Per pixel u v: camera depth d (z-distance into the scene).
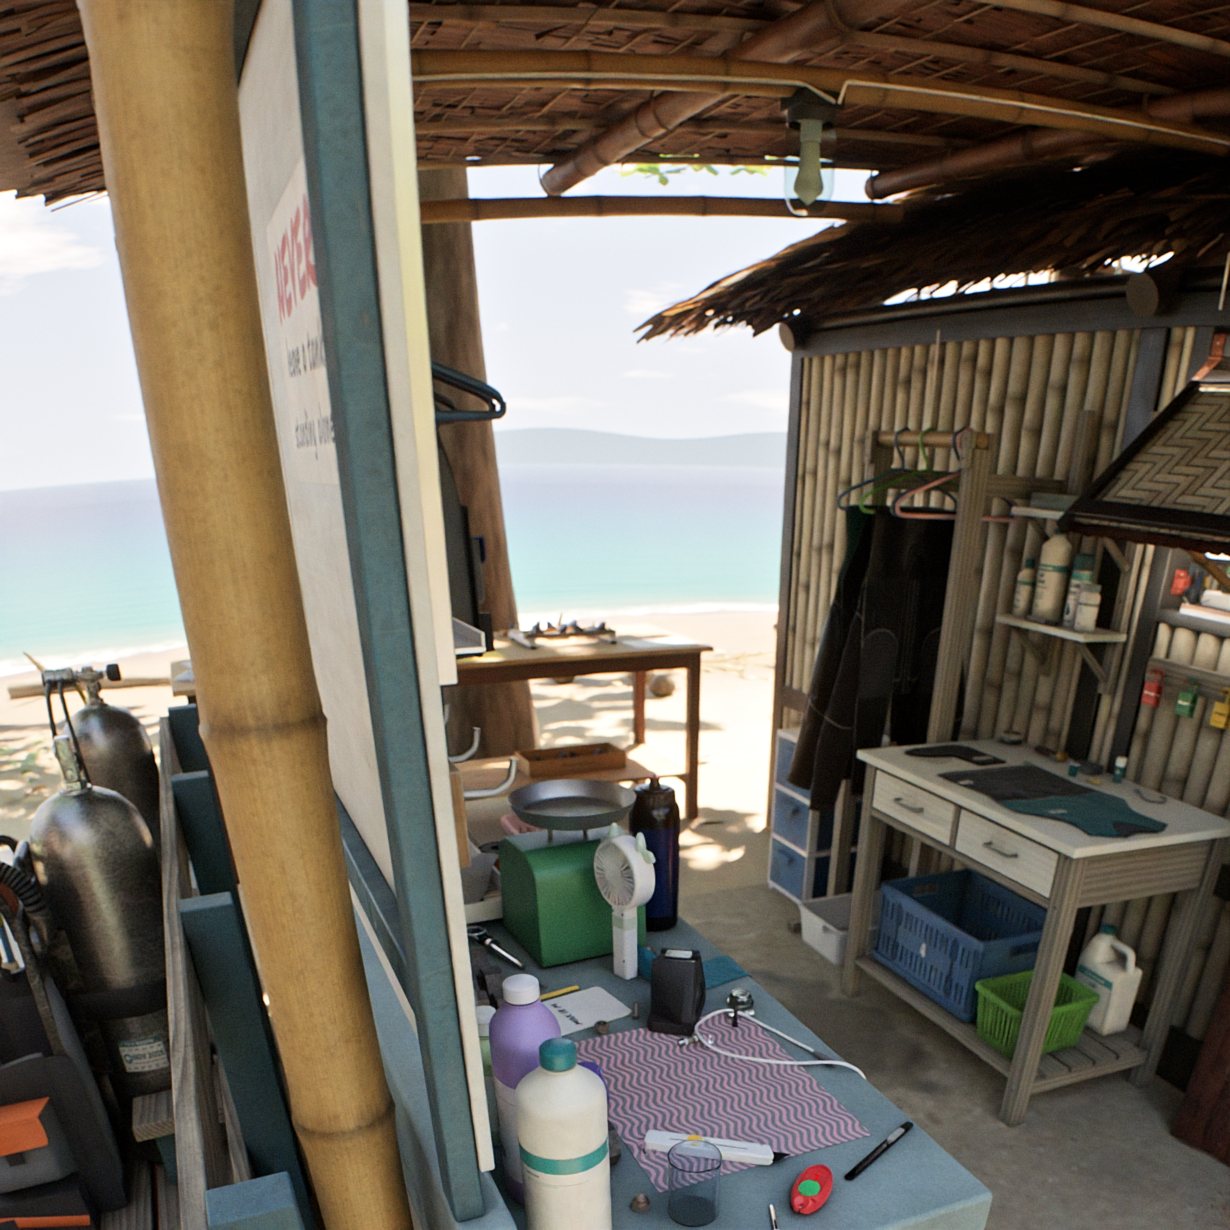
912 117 2.264
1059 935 2.367
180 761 2.362
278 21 0.556
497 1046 0.968
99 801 1.441
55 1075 1.484
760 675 8.539
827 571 3.819
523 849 1.485
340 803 1.118
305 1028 0.799
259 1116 1.487
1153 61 1.756
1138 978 2.747
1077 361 2.505
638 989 1.499
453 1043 0.742
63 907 1.472
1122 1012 2.797
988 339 2.762
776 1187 1.114
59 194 2.018
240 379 0.547
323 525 0.805
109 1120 1.663
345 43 0.400
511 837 1.529
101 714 1.932
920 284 2.486
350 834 1.029
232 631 0.621
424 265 4.110
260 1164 1.532
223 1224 0.775
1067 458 2.647
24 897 1.372
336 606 0.835
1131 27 1.506
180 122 0.457
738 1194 1.103
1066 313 2.477
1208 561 2.140
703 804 5.031
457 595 2.125
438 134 2.129
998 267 2.234
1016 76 1.920
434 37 1.541
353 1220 0.921
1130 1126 2.727
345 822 1.061
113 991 1.558
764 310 3.030
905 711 3.252
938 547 2.851
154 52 0.432
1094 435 2.547
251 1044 1.419
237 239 0.510
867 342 3.215
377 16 0.395
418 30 1.487
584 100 2.011
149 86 0.441
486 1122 0.789
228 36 0.454
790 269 3.164
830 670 3.073
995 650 3.118
